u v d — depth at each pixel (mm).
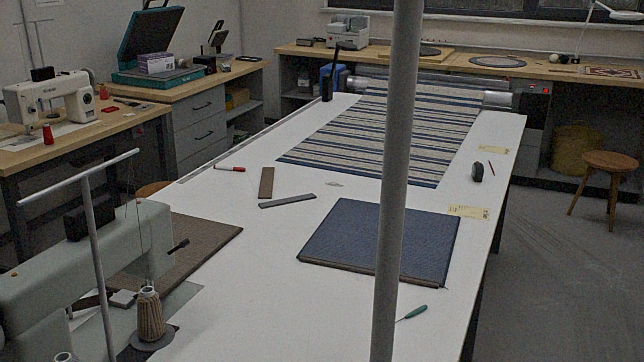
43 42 3407
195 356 1267
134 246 1279
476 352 2579
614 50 4286
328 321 1391
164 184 3154
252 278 1560
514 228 3714
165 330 1141
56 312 1092
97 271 961
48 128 2701
